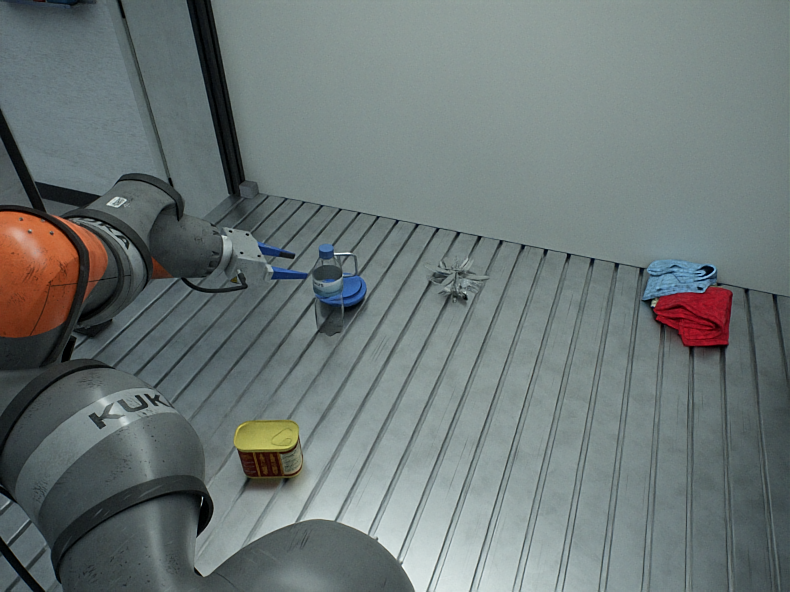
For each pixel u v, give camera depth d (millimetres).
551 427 1063
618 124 1239
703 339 1212
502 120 1325
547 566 869
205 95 2464
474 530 913
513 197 1430
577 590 841
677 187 1272
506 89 1281
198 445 512
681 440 1035
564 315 1291
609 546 903
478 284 1378
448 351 1212
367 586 415
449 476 987
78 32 2509
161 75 2486
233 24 1428
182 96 2512
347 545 442
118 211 809
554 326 1265
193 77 2432
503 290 1361
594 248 1432
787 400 1100
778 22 1037
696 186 1256
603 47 1162
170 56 2412
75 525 423
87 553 413
